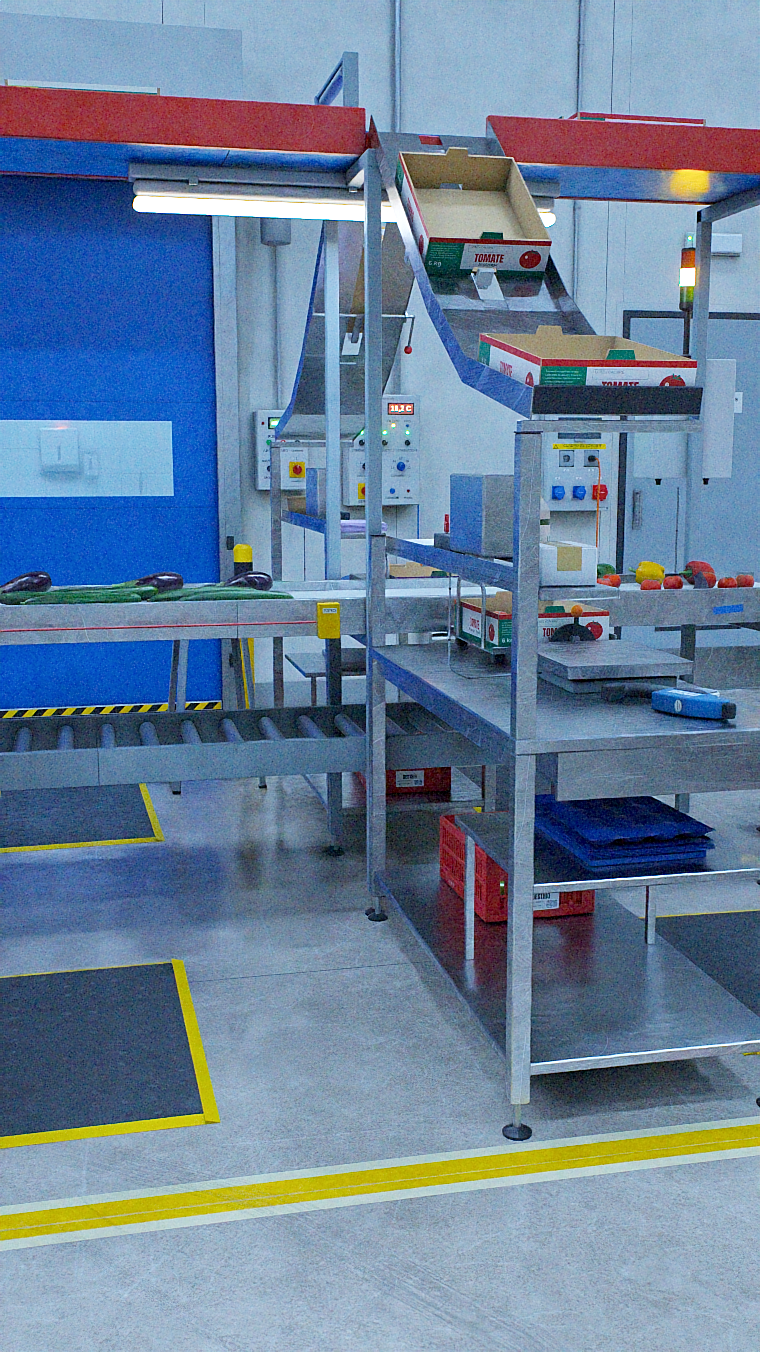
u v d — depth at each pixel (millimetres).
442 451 7059
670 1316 2085
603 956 3170
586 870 2684
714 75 7057
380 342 3629
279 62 6566
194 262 6581
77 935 3740
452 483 3115
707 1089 2827
